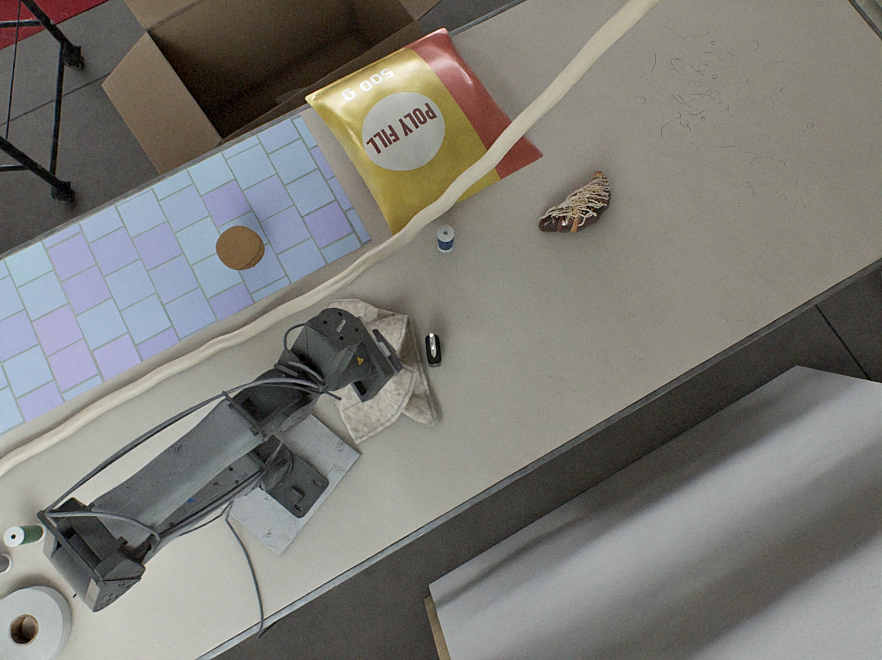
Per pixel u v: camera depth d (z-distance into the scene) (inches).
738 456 59.82
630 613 47.90
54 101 73.00
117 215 43.64
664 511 57.53
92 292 42.39
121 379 41.06
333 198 43.81
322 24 76.51
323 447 39.47
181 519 28.77
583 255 42.76
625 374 40.90
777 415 63.03
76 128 78.09
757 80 45.70
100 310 42.10
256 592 38.05
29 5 68.71
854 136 44.63
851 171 44.02
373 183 40.09
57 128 72.29
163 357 41.37
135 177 76.53
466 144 39.55
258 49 73.57
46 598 37.11
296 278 42.51
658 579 49.81
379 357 32.48
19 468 39.81
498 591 58.57
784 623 40.55
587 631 48.35
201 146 60.33
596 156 44.42
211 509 29.07
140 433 40.25
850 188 43.73
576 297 42.09
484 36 46.70
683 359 41.09
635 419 69.49
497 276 42.47
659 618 46.04
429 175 39.17
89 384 40.97
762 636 40.45
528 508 67.43
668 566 50.62
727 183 43.89
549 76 45.90
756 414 65.08
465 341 41.47
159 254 42.97
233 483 31.58
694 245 42.87
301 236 43.19
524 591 56.68
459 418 40.33
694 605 45.57
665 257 42.69
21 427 40.40
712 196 43.67
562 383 40.79
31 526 38.00
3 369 41.24
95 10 81.95
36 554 38.63
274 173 44.28
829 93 45.42
